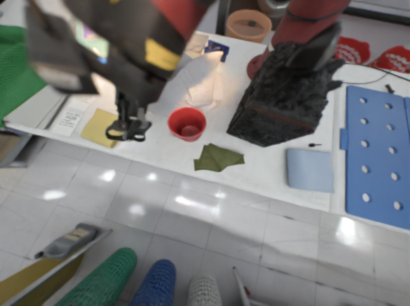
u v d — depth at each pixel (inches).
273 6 33.64
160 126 13.71
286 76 6.76
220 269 37.30
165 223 40.34
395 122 13.99
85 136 12.73
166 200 42.21
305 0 8.69
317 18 8.83
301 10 9.10
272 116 7.44
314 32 9.75
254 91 7.92
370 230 40.77
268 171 12.56
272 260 38.12
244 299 28.06
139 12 3.17
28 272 27.37
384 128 13.76
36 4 3.09
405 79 15.80
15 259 37.13
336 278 37.17
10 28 14.81
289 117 7.07
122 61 4.00
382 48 40.12
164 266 34.75
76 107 14.08
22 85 14.01
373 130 13.67
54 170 44.26
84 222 40.04
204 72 9.57
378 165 12.62
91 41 13.56
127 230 39.64
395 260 38.64
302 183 10.73
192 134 13.07
